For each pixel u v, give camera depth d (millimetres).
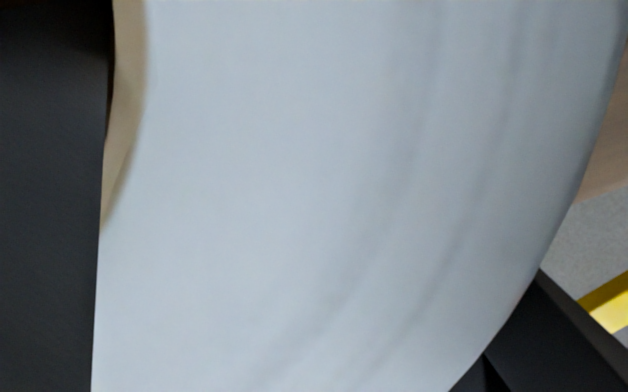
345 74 76
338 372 93
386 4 73
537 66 72
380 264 85
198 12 77
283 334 92
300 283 88
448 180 79
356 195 82
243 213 86
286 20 75
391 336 89
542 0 69
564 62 72
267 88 79
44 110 62
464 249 82
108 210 90
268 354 94
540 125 75
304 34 76
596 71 72
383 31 74
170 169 86
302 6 74
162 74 81
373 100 77
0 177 51
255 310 92
